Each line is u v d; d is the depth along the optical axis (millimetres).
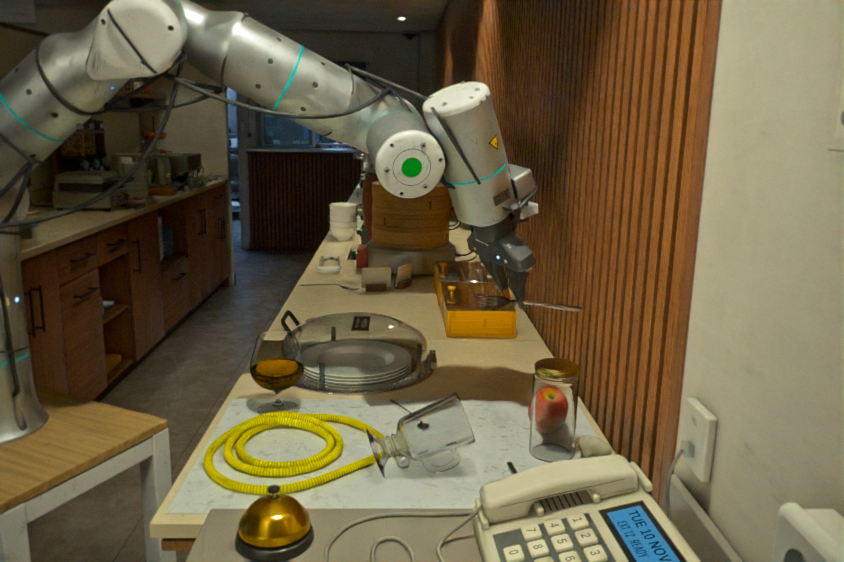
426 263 2245
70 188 3574
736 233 718
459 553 769
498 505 768
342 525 817
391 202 2231
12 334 1092
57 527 2410
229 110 9549
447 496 958
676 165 876
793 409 611
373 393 1305
